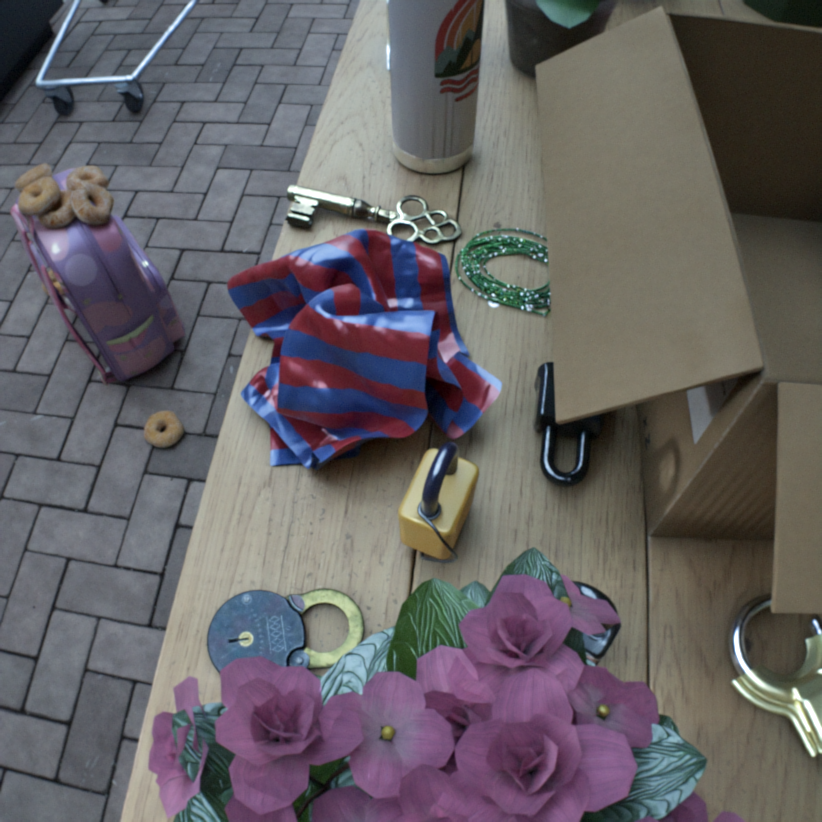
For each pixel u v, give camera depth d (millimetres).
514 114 663
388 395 429
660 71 408
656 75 408
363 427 463
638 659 403
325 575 434
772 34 443
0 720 1204
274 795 147
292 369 441
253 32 2360
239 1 2484
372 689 171
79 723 1207
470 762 152
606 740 153
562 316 365
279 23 2380
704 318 313
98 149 2042
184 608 424
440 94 545
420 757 162
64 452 1502
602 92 431
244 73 2219
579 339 351
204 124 2084
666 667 400
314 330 426
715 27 445
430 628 223
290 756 156
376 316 412
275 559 440
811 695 371
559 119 443
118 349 1457
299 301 510
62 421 1542
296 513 456
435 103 552
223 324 1674
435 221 588
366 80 696
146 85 2209
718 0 797
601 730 155
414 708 170
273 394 463
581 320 356
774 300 536
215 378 1594
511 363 513
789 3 736
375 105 673
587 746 153
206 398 1568
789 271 552
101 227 1294
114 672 1257
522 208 595
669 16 443
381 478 468
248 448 481
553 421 462
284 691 167
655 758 171
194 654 409
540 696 160
